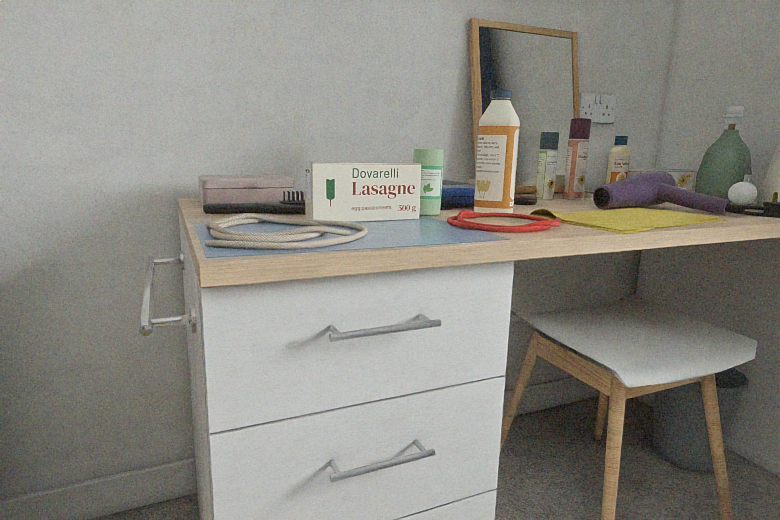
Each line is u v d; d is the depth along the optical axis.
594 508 1.264
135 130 1.075
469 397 0.762
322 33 1.189
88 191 1.063
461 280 0.712
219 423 0.610
